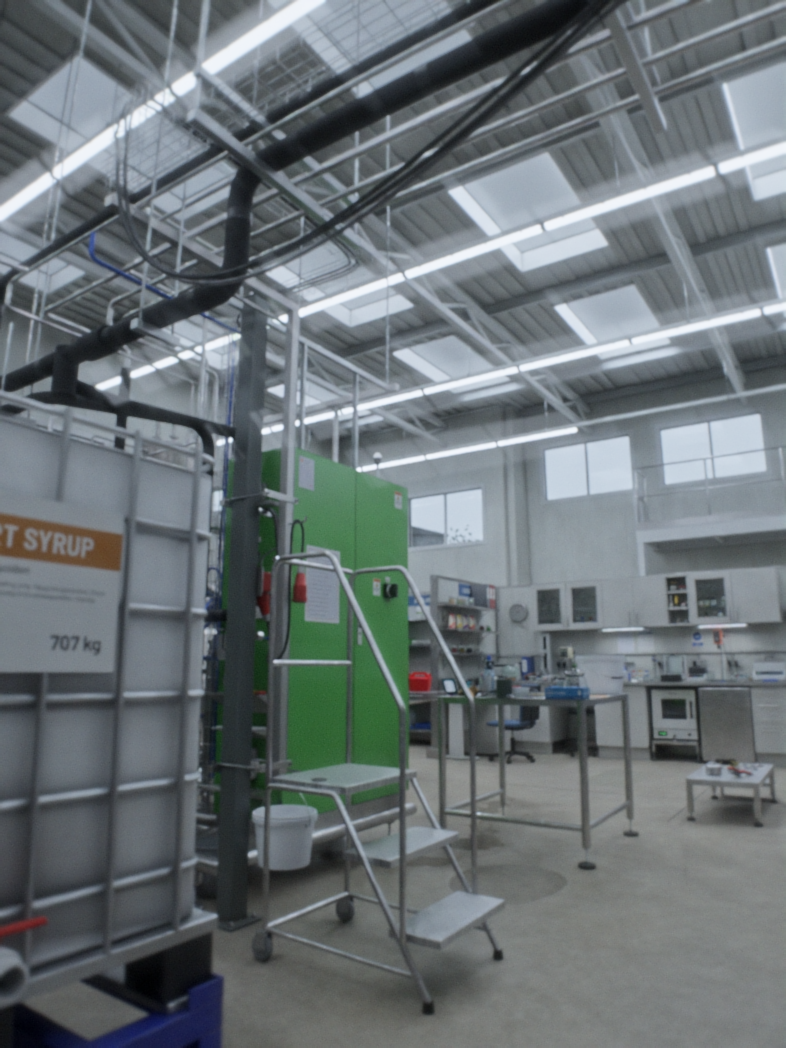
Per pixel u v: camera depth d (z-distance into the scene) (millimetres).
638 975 2477
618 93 6509
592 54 5732
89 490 1337
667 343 11721
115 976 1421
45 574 1206
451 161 7439
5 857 1120
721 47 5940
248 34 4304
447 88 6443
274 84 6431
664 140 7065
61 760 1225
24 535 1183
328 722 3912
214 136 2378
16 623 1153
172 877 1385
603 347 8749
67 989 2336
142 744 1368
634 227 8616
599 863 3946
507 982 2448
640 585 8849
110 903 1233
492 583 14009
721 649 8309
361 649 4243
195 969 1370
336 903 3097
